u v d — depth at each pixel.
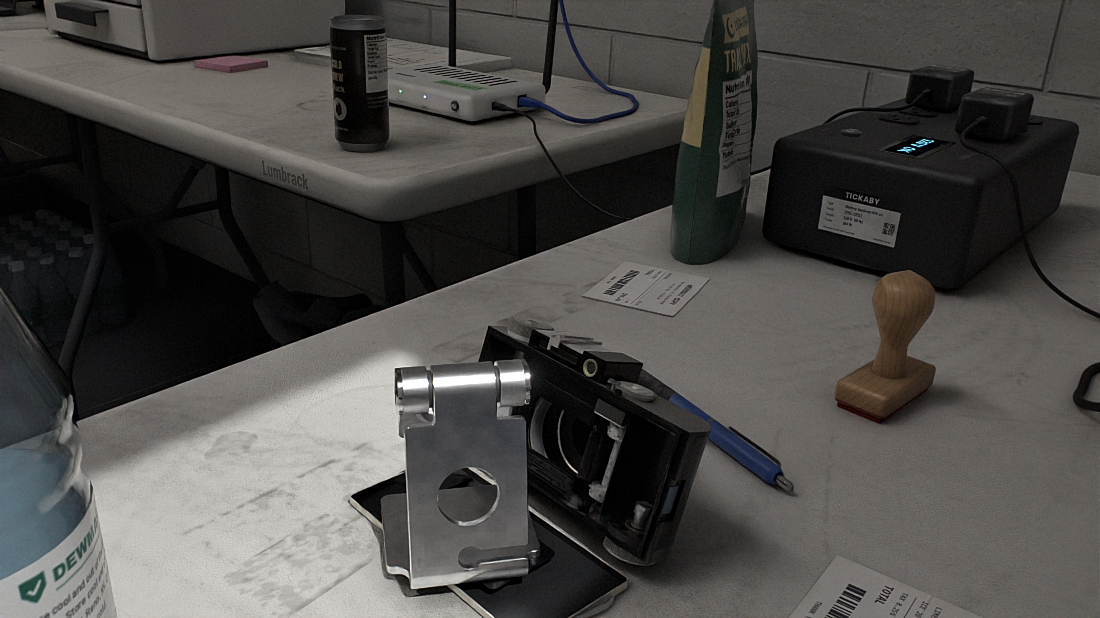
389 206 0.900
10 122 3.027
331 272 2.081
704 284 0.675
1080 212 0.883
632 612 0.360
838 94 1.212
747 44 0.702
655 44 1.369
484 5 1.563
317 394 0.506
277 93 1.255
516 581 0.372
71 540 0.224
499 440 0.348
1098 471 0.465
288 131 1.059
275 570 0.374
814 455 0.469
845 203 0.698
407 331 0.584
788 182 0.724
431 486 0.345
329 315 1.492
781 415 0.505
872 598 0.371
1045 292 0.688
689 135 0.686
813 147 0.705
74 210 2.886
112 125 1.202
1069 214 0.876
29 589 0.214
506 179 1.003
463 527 0.352
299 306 1.533
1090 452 0.482
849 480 0.449
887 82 1.167
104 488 0.420
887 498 0.437
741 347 0.582
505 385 0.344
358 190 0.902
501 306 0.626
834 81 1.210
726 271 0.703
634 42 1.392
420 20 1.672
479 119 1.126
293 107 1.178
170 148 1.140
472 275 1.777
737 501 0.430
